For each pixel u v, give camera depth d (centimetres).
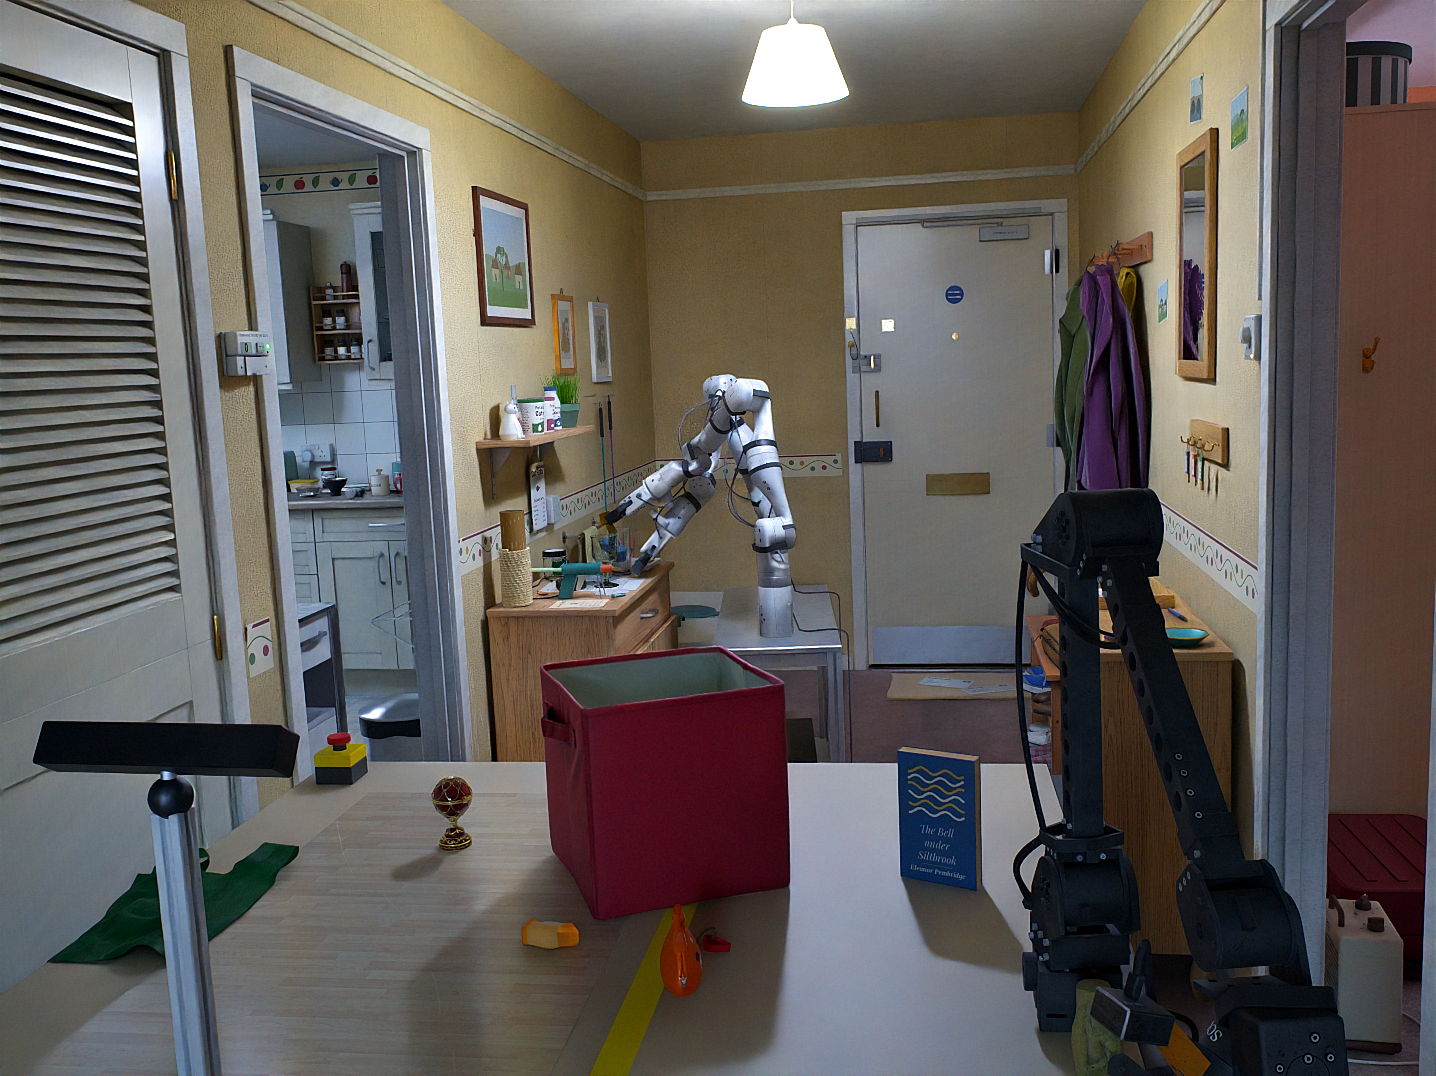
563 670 189.9
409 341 335.7
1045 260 565.5
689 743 169.1
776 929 164.4
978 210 565.5
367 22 301.8
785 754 174.5
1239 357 273.0
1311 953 258.2
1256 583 262.1
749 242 584.2
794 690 571.7
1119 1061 101.4
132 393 212.6
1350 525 337.0
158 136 219.3
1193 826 103.4
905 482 588.8
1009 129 560.0
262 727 81.4
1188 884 101.6
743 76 457.5
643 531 576.7
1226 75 279.8
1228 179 279.8
